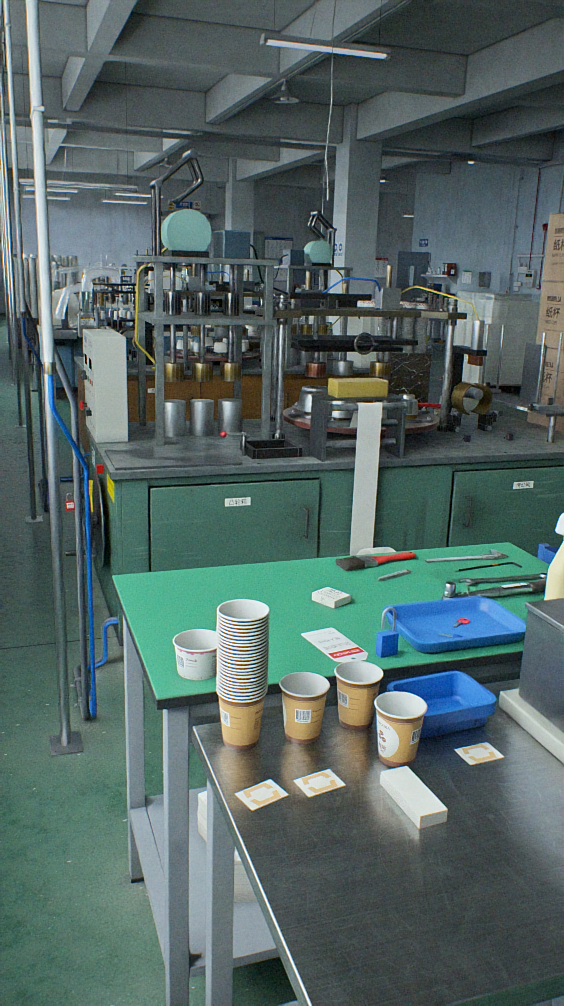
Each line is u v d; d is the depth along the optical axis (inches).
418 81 449.97
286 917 37.74
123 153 870.25
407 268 858.31
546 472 141.98
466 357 449.11
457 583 77.25
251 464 125.33
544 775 49.16
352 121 594.99
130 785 80.33
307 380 249.25
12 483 232.53
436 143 633.37
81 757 104.37
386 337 158.17
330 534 132.64
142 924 78.20
